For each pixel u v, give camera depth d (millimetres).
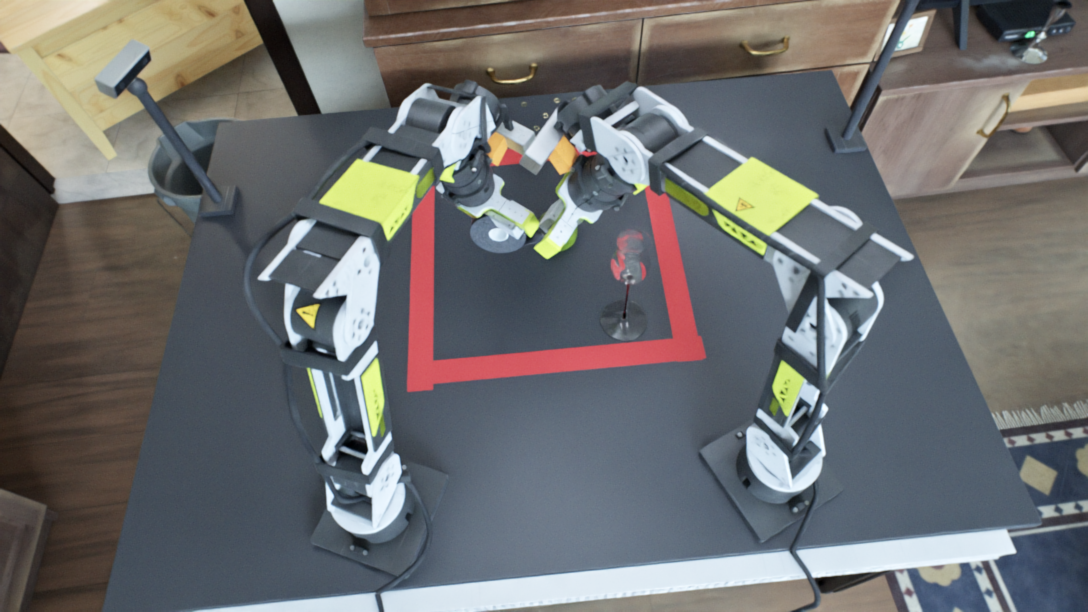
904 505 892
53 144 2368
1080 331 1860
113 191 2242
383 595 855
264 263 1132
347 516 819
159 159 1926
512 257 1123
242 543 892
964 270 1976
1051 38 1727
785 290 590
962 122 1802
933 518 882
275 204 1200
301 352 622
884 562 858
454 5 1369
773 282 1081
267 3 1701
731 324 1043
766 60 1523
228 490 930
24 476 1734
